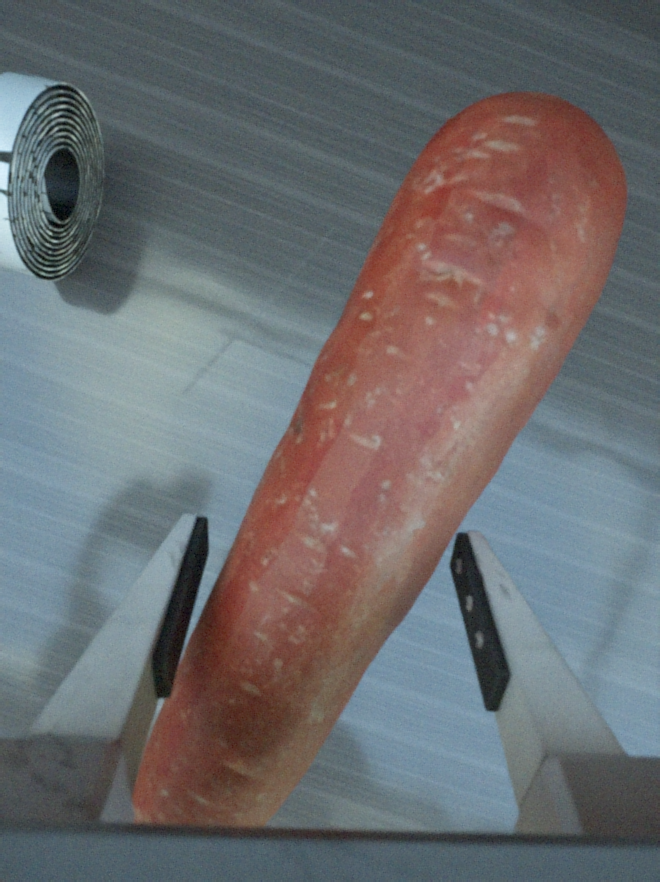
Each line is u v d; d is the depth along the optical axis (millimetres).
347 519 85
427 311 84
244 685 88
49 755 62
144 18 399
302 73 404
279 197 405
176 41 400
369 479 85
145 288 402
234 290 404
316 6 404
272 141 404
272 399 407
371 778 414
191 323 404
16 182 303
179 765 90
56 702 70
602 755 70
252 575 90
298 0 403
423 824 417
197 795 89
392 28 406
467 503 93
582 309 91
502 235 83
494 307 83
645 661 422
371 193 408
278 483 92
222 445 406
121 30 398
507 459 415
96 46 398
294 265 406
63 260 373
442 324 83
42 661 403
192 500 406
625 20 413
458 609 415
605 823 61
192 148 402
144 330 402
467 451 87
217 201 403
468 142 88
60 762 62
